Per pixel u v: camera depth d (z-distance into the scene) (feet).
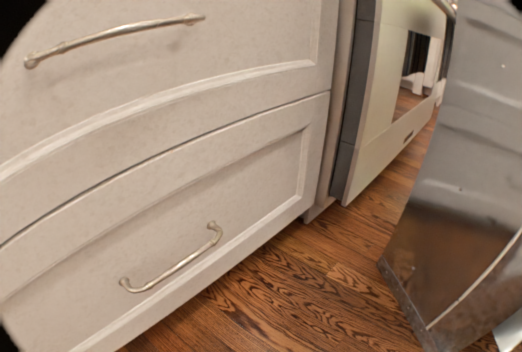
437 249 1.456
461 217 1.251
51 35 0.432
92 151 0.722
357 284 2.046
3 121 0.435
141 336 1.563
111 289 1.033
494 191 1.012
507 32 0.666
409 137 3.002
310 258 2.259
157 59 0.767
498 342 1.027
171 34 0.748
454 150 1.242
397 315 1.794
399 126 2.412
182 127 0.970
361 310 1.850
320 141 1.860
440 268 1.429
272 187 1.715
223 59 0.976
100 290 0.981
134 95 0.775
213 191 1.316
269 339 1.659
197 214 1.299
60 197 0.683
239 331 1.698
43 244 0.670
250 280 2.061
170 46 0.774
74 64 0.550
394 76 1.735
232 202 1.473
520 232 0.859
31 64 0.384
